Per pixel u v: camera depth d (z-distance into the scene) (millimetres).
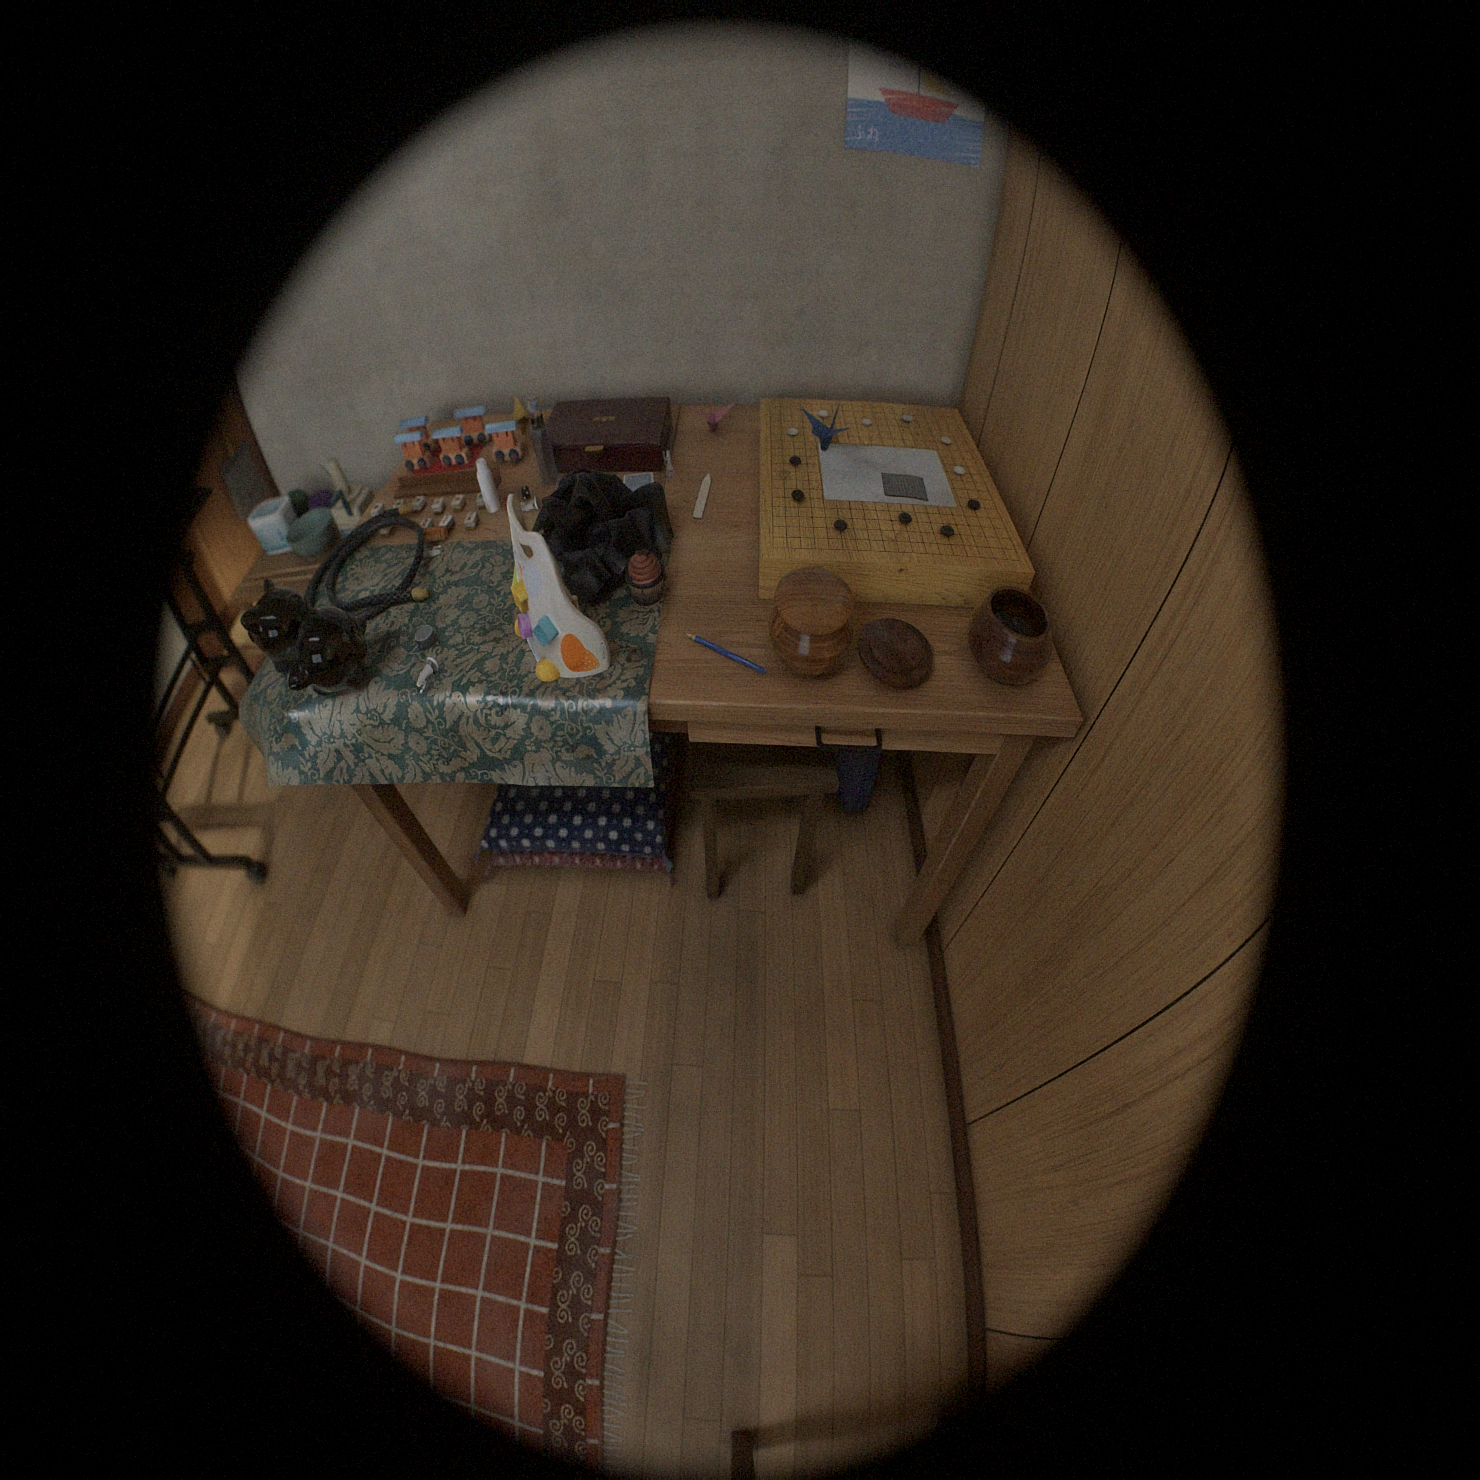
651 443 1000
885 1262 960
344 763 769
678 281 1045
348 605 822
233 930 1333
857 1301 927
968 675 730
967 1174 976
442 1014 1234
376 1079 1142
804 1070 1162
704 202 945
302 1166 1024
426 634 781
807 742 809
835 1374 861
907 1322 900
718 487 1002
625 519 853
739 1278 957
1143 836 576
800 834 1207
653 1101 1135
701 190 931
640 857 1386
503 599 840
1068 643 748
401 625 818
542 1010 1242
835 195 920
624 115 845
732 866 1431
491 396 1220
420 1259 953
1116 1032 599
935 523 817
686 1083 1154
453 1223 995
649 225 976
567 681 739
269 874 1433
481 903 1388
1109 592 647
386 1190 1019
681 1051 1190
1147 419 550
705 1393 852
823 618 659
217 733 1741
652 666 753
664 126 858
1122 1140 559
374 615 829
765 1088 1145
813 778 1033
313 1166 1028
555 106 828
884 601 812
